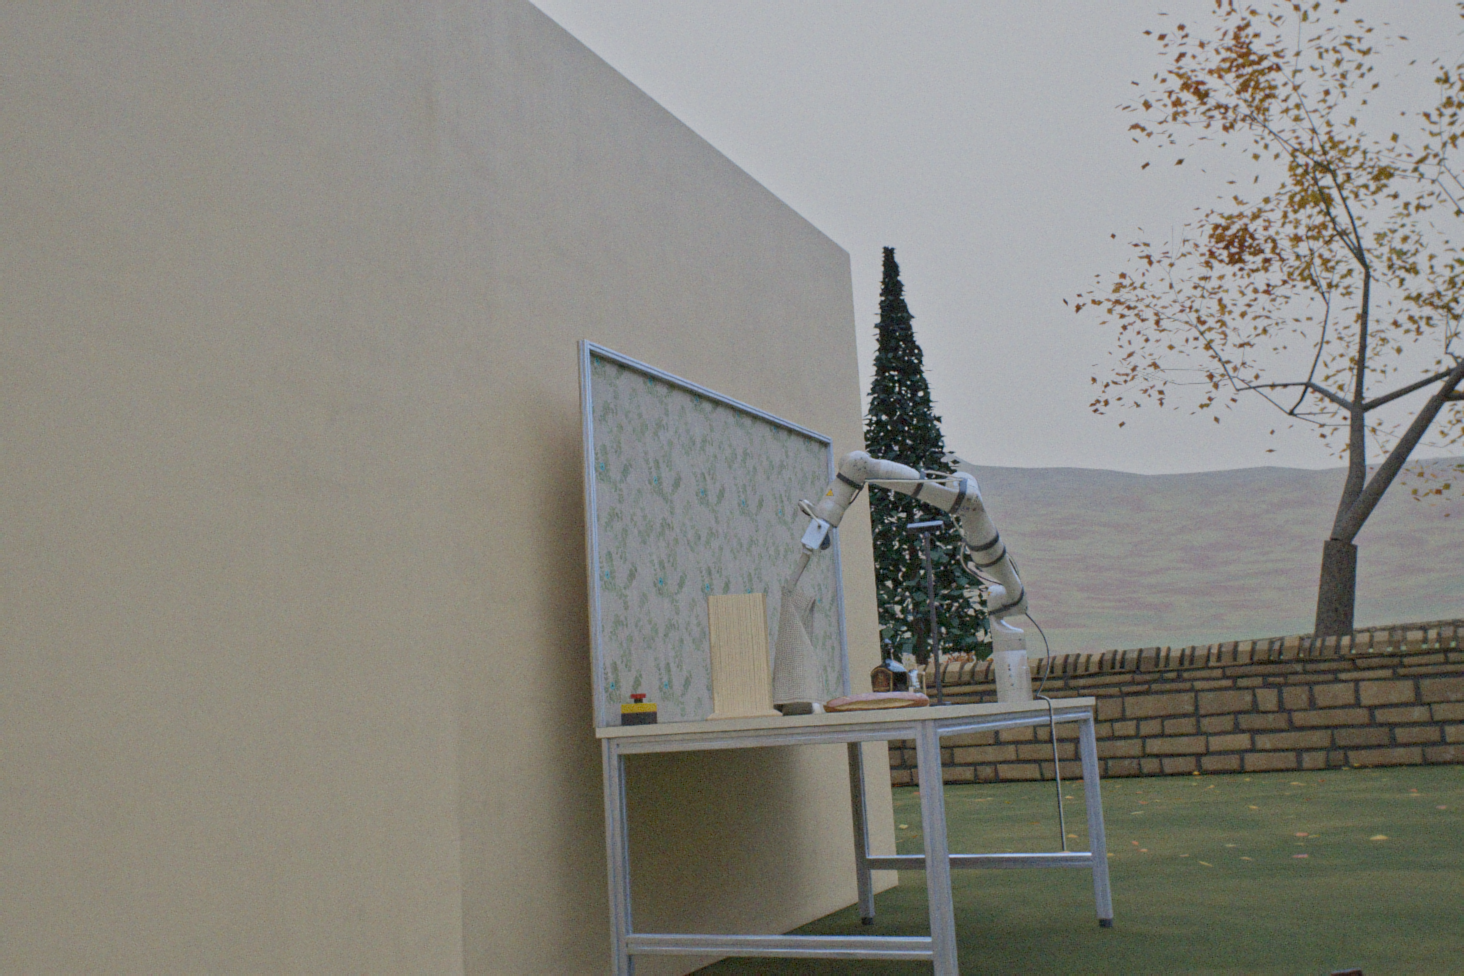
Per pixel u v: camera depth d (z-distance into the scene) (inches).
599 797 148.44
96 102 53.15
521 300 146.37
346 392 64.32
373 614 64.14
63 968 47.35
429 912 65.19
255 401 58.91
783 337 213.71
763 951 127.74
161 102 56.15
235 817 55.10
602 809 148.70
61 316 50.50
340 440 63.53
